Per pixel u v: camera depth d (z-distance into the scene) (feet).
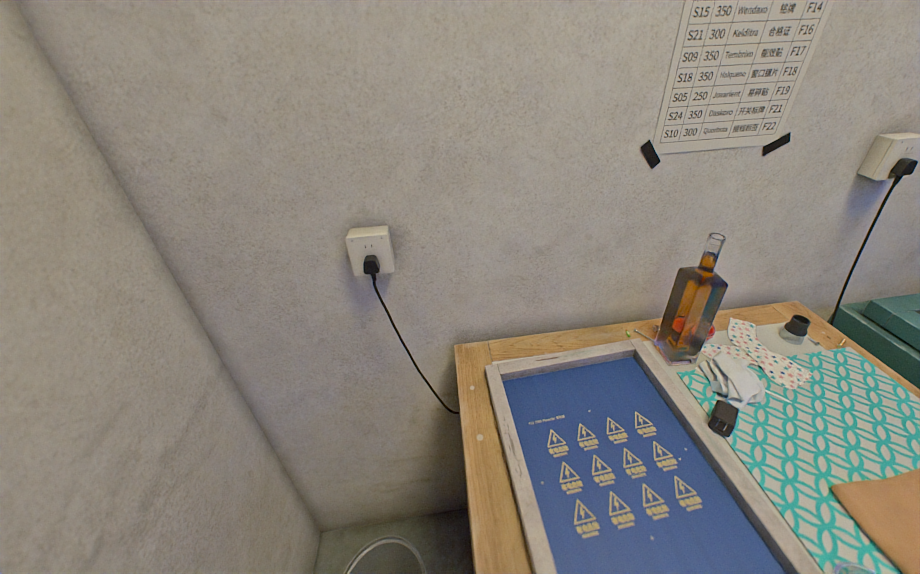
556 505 1.925
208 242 2.317
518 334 3.129
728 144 2.453
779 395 2.417
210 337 2.702
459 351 2.863
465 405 2.454
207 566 2.479
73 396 1.711
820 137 2.530
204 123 1.964
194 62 1.818
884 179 2.624
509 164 2.321
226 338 2.727
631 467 2.074
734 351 2.752
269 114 1.985
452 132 2.169
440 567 4.112
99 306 1.879
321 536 4.407
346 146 2.127
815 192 2.773
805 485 1.953
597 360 2.696
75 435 1.704
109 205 1.989
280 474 3.582
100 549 1.772
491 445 2.214
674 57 2.114
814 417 2.277
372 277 2.399
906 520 1.777
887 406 2.322
